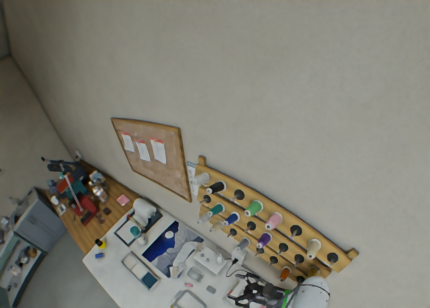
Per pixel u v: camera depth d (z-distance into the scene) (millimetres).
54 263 2031
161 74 280
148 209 1114
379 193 267
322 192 387
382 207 285
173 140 540
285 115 273
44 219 1696
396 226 284
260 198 526
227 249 1107
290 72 168
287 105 247
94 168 1505
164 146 598
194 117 409
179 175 727
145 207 1120
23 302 1777
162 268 1100
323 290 442
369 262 433
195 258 1086
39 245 1811
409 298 371
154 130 535
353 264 493
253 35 110
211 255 1084
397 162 180
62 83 345
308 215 485
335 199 374
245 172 507
